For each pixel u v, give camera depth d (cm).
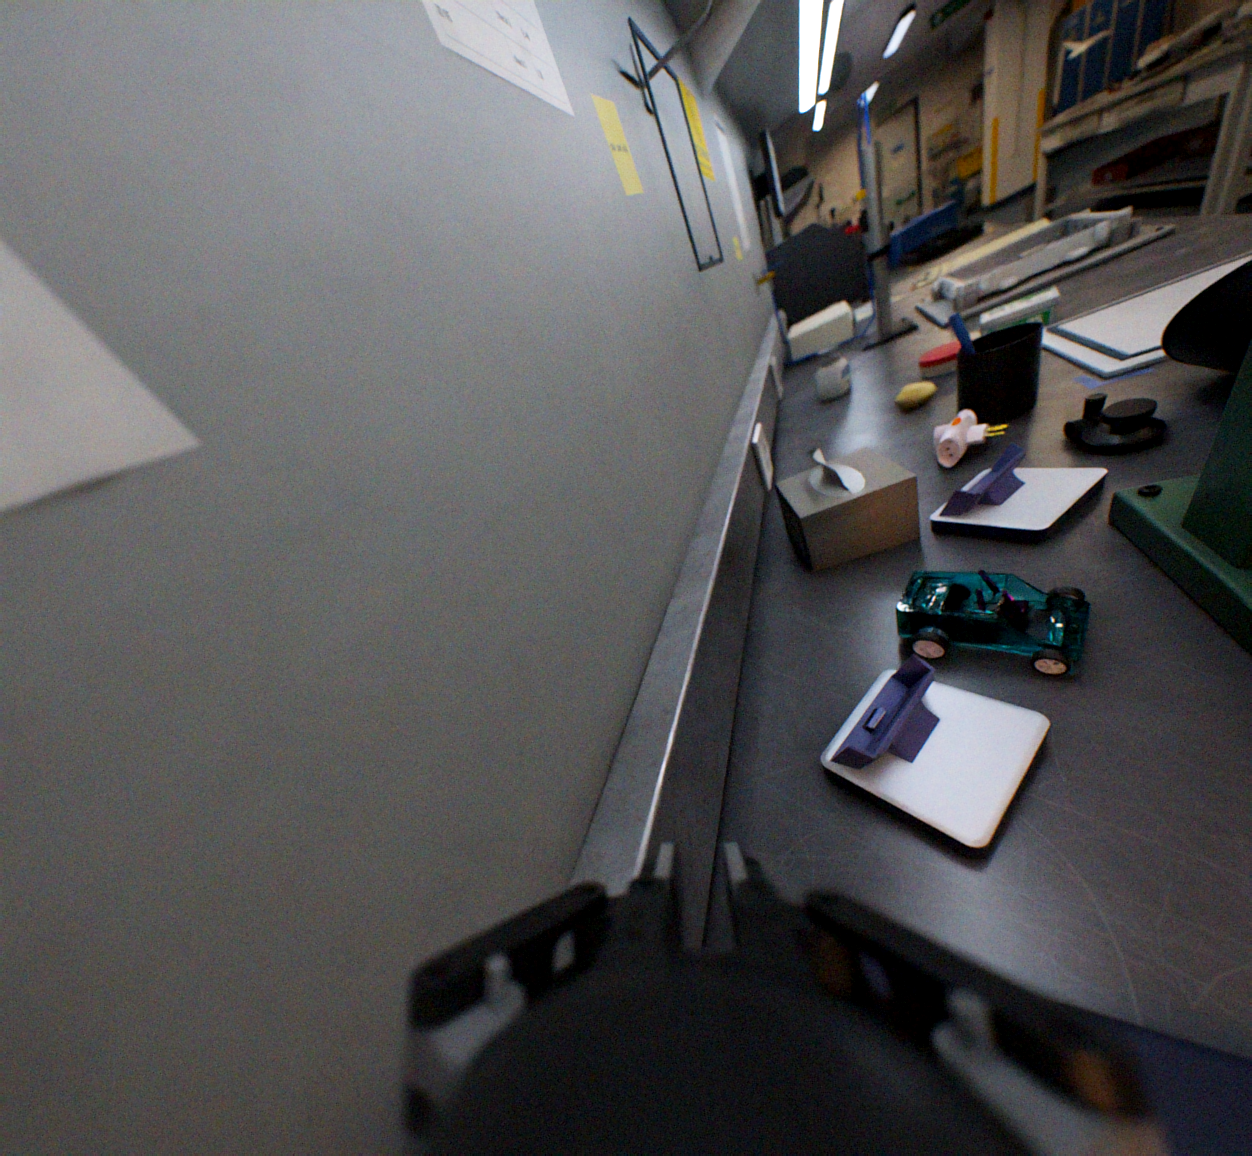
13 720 7.9
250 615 11.2
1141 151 357.1
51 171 9.3
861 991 9.6
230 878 10.1
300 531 12.5
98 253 9.7
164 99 11.2
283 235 13.2
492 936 9.9
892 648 35.5
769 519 62.6
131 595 9.4
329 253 14.4
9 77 9.0
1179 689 24.3
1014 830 23.0
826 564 47.5
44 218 9.1
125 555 9.4
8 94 8.9
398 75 18.2
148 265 10.4
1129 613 28.7
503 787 17.6
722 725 30.9
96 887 8.4
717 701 30.7
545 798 19.6
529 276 24.5
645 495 34.3
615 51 43.9
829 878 25.3
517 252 23.9
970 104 752.0
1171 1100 14.7
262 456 11.9
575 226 30.5
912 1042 7.9
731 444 59.2
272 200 13.1
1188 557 27.3
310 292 13.7
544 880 18.8
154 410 10.1
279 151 13.5
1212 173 232.1
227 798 10.3
